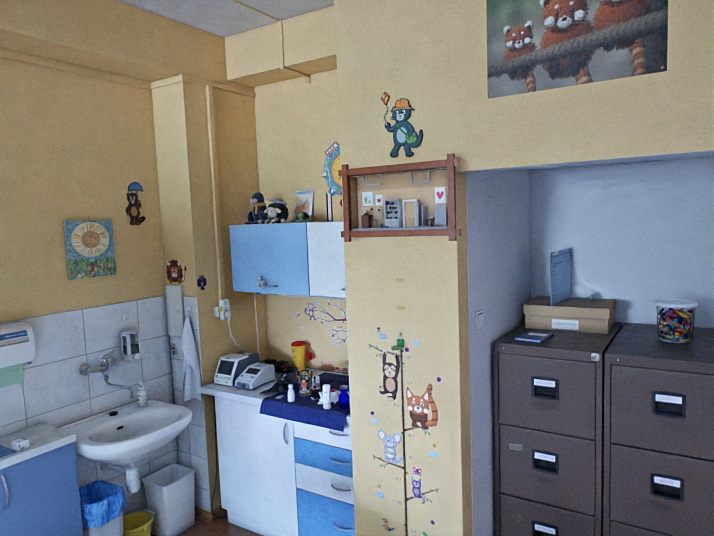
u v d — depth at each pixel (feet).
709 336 7.098
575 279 8.585
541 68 5.540
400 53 6.372
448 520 6.658
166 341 11.035
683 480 6.139
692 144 4.909
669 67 4.944
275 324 12.132
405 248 6.598
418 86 6.291
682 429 6.111
